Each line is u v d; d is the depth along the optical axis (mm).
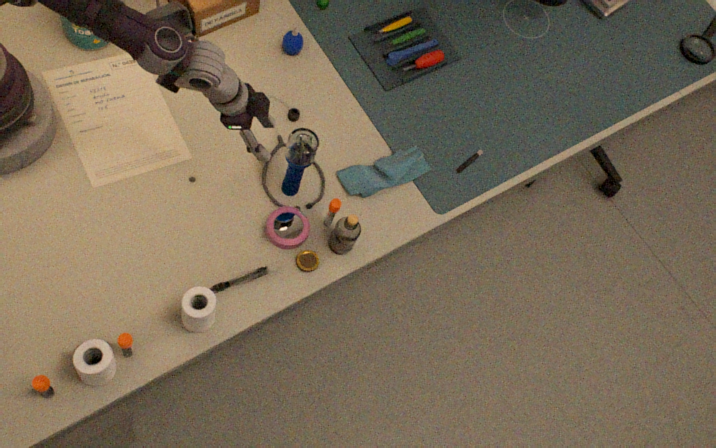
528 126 1321
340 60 1290
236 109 872
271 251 1115
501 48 1382
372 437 1788
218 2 1200
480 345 1949
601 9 1455
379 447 1782
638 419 1962
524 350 1971
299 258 1113
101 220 1078
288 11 1311
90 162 1111
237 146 1177
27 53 1164
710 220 2285
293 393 1789
